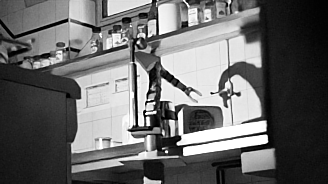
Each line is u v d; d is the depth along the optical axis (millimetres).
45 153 3050
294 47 1556
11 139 2933
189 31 5162
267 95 1638
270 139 1618
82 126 6136
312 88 1517
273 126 1559
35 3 6712
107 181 5726
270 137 1619
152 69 4745
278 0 100
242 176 5138
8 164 2903
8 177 2893
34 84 3063
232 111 5264
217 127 4806
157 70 4739
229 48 5358
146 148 4539
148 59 5619
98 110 6052
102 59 5857
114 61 5920
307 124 1512
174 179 5487
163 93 5667
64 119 3156
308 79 1525
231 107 5274
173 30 5287
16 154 2939
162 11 5332
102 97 6042
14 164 2924
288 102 1545
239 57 5294
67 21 6426
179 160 4466
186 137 4552
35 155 3009
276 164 1541
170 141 4622
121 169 5481
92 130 6061
